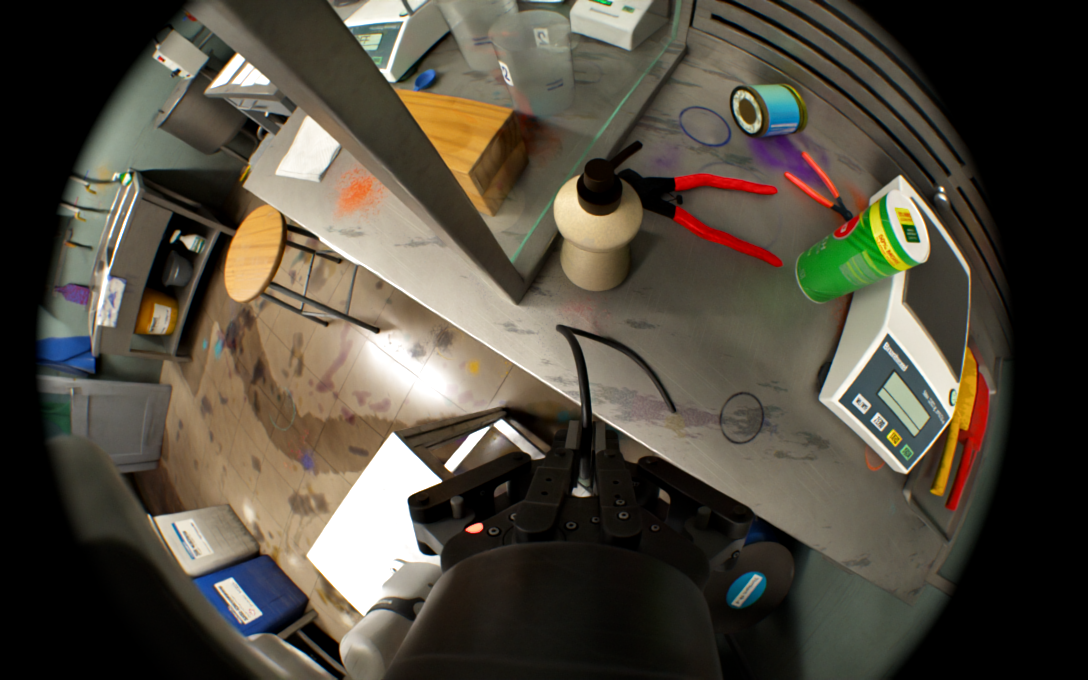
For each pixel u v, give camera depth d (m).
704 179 0.338
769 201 0.336
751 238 0.338
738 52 0.300
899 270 0.171
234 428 1.548
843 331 0.295
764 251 0.322
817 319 0.317
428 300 0.397
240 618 0.923
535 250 0.355
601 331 0.361
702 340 0.342
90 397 0.937
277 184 0.473
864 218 0.187
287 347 1.495
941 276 0.187
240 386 1.554
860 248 0.201
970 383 0.206
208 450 1.600
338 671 1.130
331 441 1.409
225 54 0.984
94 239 0.795
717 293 0.342
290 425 1.460
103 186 0.696
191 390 1.672
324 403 1.428
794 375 0.319
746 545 0.660
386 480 0.543
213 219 1.494
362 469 1.371
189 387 1.681
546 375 0.367
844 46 0.171
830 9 0.133
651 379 0.345
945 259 0.184
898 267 0.168
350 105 0.084
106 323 0.877
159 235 1.071
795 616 0.569
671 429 0.341
